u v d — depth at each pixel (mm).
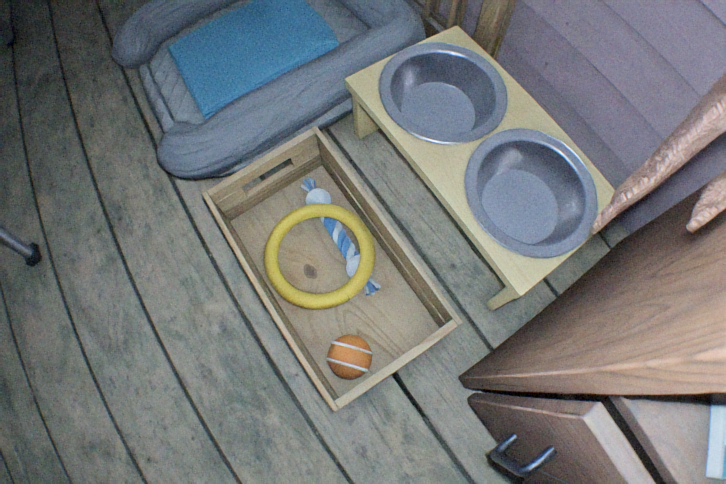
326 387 520
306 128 702
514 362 414
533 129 570
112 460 552
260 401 595
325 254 665
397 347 617
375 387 604
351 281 588
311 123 700
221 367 610
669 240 363
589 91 610
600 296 395
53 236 681
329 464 565
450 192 535
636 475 211
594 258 673
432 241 682
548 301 649
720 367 125
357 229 619
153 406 586
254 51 708
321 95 624
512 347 513
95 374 599
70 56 839
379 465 565
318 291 645
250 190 658
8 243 596
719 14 340
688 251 275
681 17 394
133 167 728
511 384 384
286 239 673
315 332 623
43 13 912
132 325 629
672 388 160
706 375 135
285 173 668
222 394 597
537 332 482
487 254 511
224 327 632
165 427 576
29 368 595
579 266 668
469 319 643
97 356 609
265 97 600
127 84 802
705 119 144
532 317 640
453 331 633
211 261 671
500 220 581
